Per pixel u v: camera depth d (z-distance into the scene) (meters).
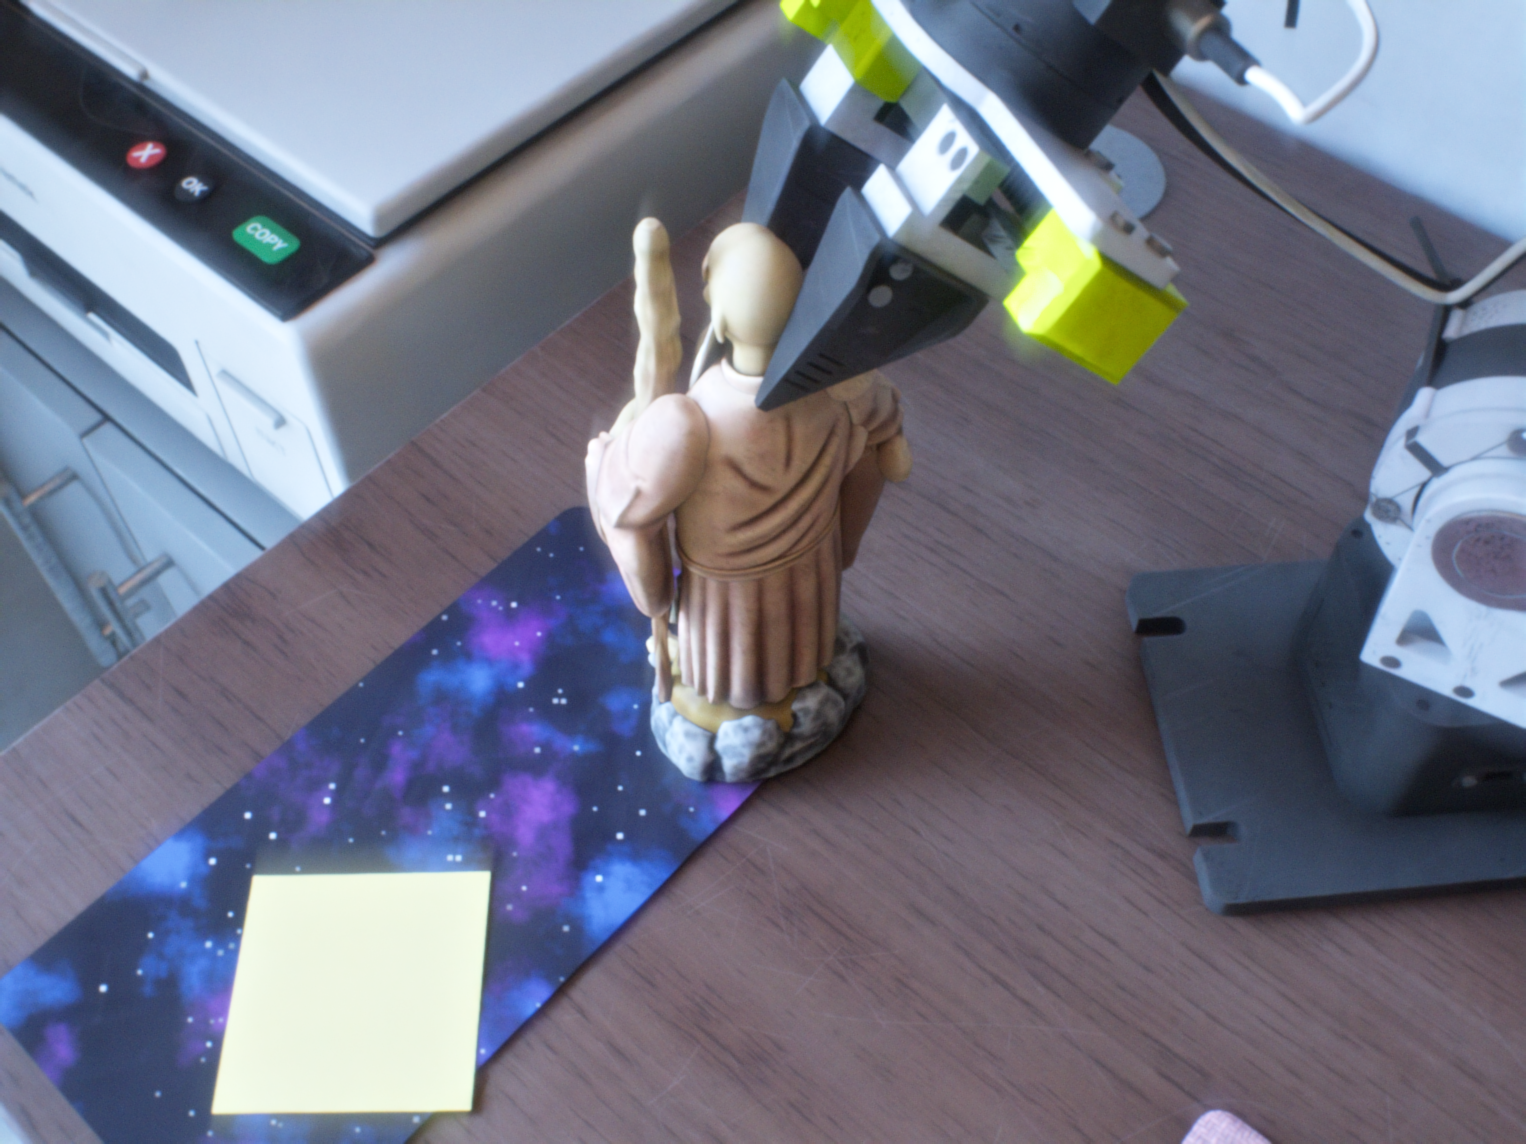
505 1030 0.464
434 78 0.664
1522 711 0.441
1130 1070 0.457
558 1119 0.450
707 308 0.649
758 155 0.410
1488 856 0.485
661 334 0.401
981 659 0.544
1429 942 0.479
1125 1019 0.466
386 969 0.476
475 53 0.675
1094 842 0.501
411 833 0.504
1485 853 0.486
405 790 0.513
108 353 0.802
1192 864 0.496
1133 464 0.596
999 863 0.497
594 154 0.677
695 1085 0.456
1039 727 0.527
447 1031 0.464
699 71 0.706
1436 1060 0.456
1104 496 0.586
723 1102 0.453
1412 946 0.478
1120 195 0.686
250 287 0.614
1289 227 0.676
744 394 0.398
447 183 0.636
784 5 0.426
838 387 0.405
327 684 0.541
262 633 0.554
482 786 0.514
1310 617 0.514
